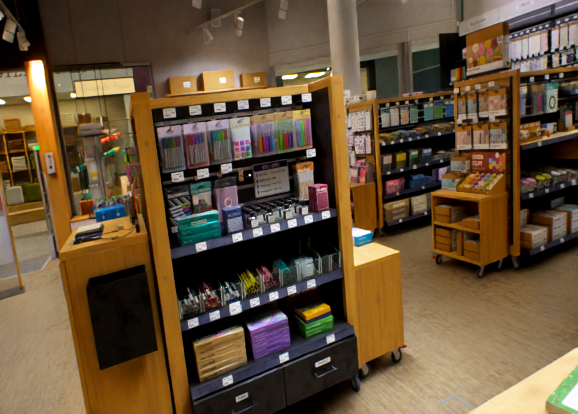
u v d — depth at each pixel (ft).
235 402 5.805
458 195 11.444
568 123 12.559
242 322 6.574
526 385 2.484
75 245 5.255
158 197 5.357
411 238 15.616
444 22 24.473
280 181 7.139
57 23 21.502
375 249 7.809
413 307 10.069
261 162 6.961
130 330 4.992
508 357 7.582
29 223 36.049
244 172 6.843
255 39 26.384
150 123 5.223
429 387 7.080
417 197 16.622
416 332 8.908
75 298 5.093
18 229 33.368
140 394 5.568
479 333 8.511
